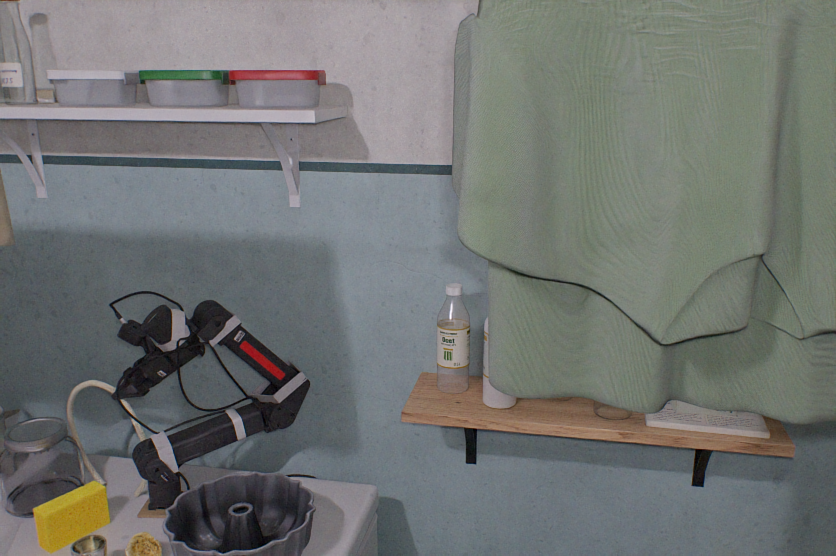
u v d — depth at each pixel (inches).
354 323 63.12
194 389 68.00
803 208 24.37
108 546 53.88
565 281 26.62
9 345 70.76
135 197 64.02
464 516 65.98
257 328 65.07
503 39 24.12
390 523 67.68
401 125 57.91
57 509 52.90
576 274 26.71
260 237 62.72
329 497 60.07
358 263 61.61
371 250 61.09
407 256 60.62
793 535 60.46
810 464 58.64
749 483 60.03
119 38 60.54
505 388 28.71
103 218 65.17
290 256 62.65
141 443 57.42
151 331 54.11
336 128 58.98
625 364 27.16
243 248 63.30
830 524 59.61
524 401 57.37
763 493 60.02
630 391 27.31
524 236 24.97
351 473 67.09
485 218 24.26
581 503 63.41
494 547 66.22
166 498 57.41
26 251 67.62
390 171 59.01
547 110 24.87
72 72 55.32
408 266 60.83
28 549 53.55
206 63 59.66
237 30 58.46
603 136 25.24
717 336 26.79
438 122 57.29
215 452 69.38
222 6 58.19
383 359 63.48
